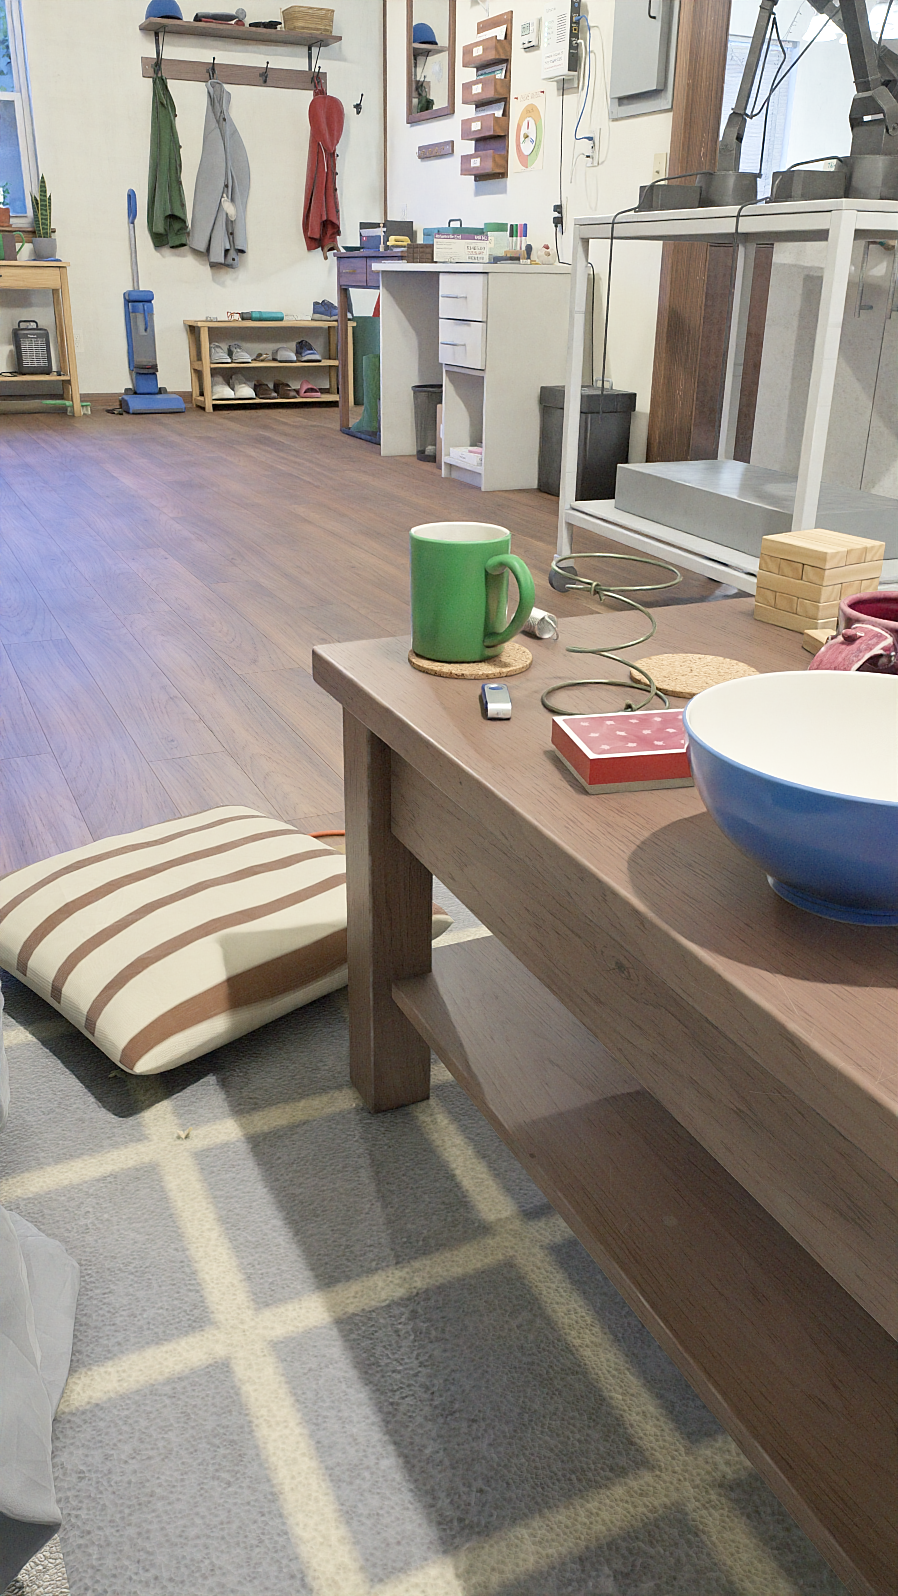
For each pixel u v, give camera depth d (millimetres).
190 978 1152
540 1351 883
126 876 1299
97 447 5294
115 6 6078
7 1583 684
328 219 6781
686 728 590
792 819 534
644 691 913
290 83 6528
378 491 4352
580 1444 813
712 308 4067
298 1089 1160
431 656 951
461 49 4871
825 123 7985
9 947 1246
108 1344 882
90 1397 841
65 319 6169
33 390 6564
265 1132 1102
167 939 1189
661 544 2566
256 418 6419
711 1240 793
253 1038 1236
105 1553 739
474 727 834
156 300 6659
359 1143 1090
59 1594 721
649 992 682
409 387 5124
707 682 916
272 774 1898
